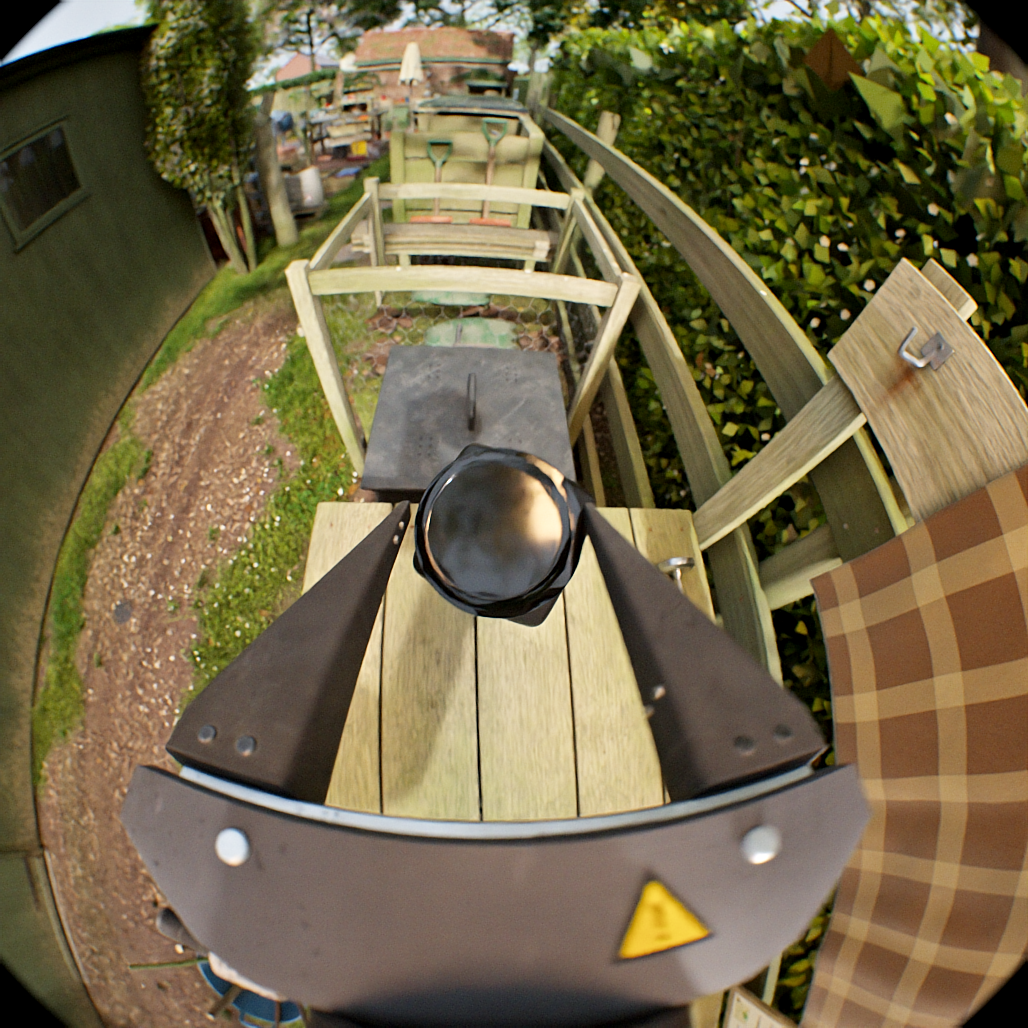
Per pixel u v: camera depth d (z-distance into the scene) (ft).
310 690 0.225
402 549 1.706
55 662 2.822
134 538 4.024
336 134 12.230
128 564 3.841
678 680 0.245
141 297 4.796
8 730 1.590
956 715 0.414
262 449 5.025
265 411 5.366
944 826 0.312
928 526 0.596
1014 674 0.283
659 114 2.909
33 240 1.605
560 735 1.416
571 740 1.410
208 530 4.350
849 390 0.936
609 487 5.469
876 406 0.784
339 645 0.272
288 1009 1.156
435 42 15.815
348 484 4.957
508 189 3.783
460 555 0.475
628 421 3.409
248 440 5.083
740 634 1.742
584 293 2.758
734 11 5.911
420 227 4.698
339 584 0.338
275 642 0.260
